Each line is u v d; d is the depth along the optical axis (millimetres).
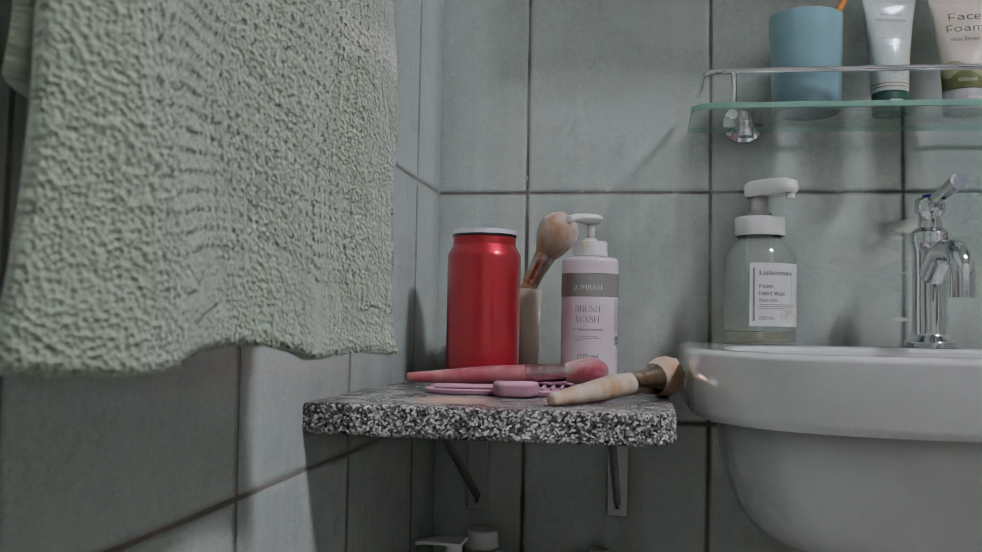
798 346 841
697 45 981
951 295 767
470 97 1021
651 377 695
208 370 484
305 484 624
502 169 1011
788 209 957
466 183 1017
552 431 589
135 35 257
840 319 943
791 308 880
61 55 240
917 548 565
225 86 335
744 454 642
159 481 435
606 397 655
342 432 613
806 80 860
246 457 531
